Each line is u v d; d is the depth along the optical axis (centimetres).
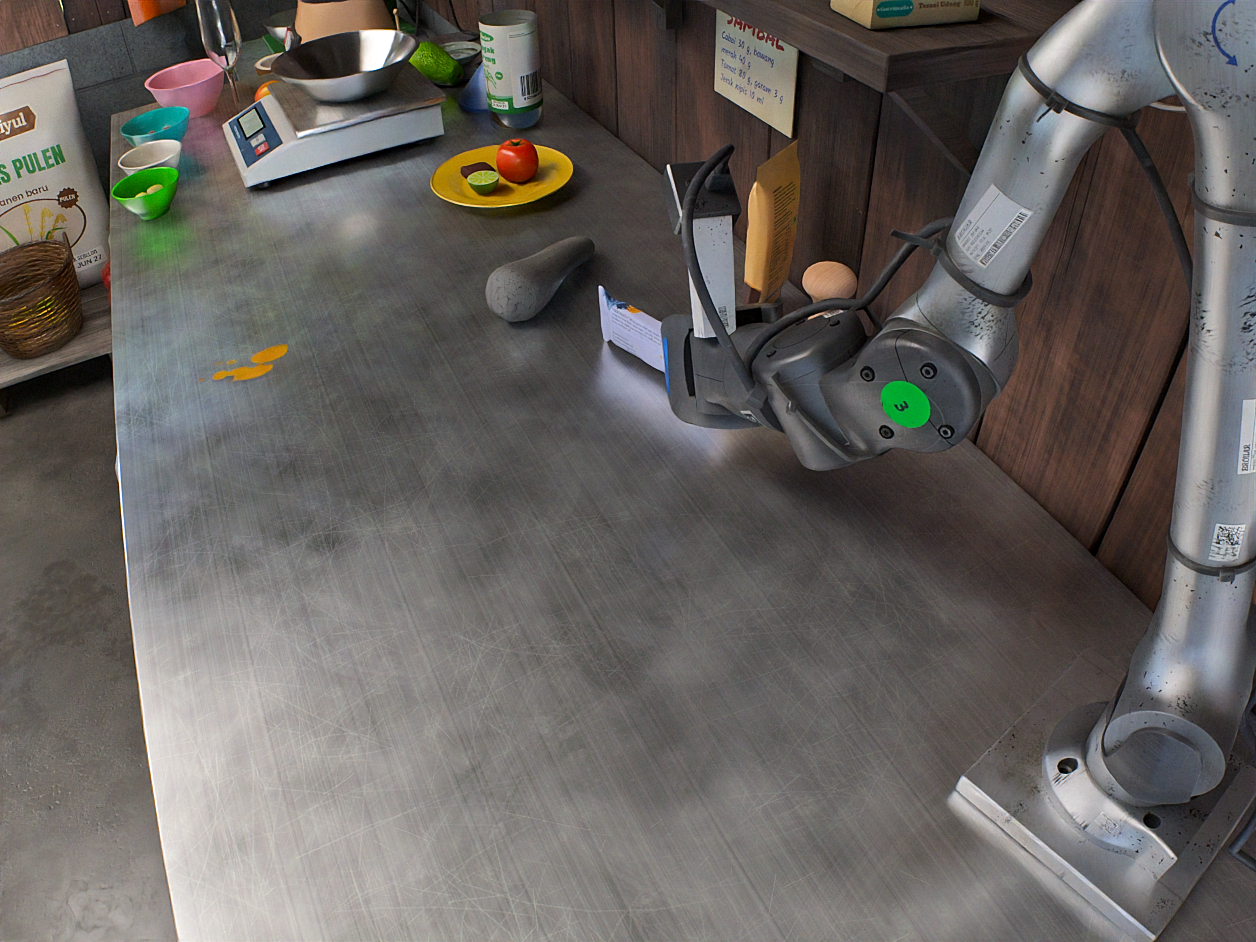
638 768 58.0
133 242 113.6
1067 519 71.4
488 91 128.5
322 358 92.0
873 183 81.1
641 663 63.9
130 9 212.7
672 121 112.8
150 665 64.7
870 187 82.2
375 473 79.2
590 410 84.3
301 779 57.8
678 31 103.7
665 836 54.4
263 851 54.0
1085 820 50.4
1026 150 35.2
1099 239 59.8
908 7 47.4
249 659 65.0
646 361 87.3
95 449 206.9
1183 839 47.1
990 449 77.9
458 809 56.2
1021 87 34.4
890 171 78.4
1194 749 41.5
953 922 49.2
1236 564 38.8
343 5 140.0
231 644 66.0
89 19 215.0
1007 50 47.8
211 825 55.3
